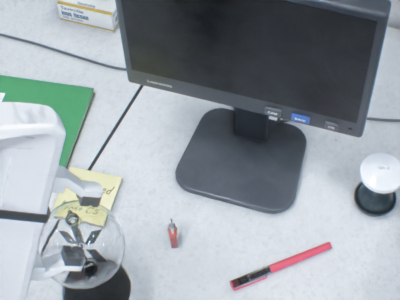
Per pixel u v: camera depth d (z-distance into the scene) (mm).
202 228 989
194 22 829
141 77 941
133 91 1124
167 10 827
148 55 901
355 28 757
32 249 618
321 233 978
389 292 926
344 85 830
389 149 1049
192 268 956
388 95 1104
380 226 980
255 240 976
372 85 818
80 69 1154
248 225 989
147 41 881
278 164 1027
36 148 575
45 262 656
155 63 909
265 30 803
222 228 988
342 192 1012
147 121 1092
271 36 807
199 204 1010
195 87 922
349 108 858
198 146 1049
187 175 1022
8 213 586
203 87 917
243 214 998
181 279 948
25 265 623
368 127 1072
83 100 1103
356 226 981
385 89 1110
